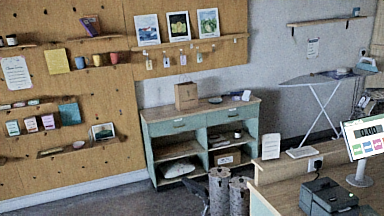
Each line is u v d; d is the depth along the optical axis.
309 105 3.943
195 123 3.132
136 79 3.086
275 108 3.799
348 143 1.453
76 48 2.813
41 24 2.659
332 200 1.258
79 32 2.772
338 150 1.642
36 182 3.165
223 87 3.476
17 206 3.252
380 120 1.511
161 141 3.476
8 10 2.550
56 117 2.986
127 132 3.266
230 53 3.290
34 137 2.992
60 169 3.192
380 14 3.673
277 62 3.568
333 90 3.972
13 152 2.984
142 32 2.912
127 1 2.798
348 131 1.461
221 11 3.093
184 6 2.966
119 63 2.843
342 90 4.017
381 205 1.416
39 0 2.590
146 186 3.463
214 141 3.424
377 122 1.506
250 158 3.642
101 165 3.315
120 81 3.045
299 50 3.599
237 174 3.542
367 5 3.654
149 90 3.226
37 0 2.586
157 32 2.952
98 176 3.352
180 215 2.966
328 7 3.506
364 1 3.621
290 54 3.582
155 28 2.938
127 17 2.848
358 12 3.499
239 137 3.509
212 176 2.134
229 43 3.245
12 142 2.947
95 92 3.011
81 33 2.780
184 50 3.126
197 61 3.158
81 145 3.007
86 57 2.756
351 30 3.716
